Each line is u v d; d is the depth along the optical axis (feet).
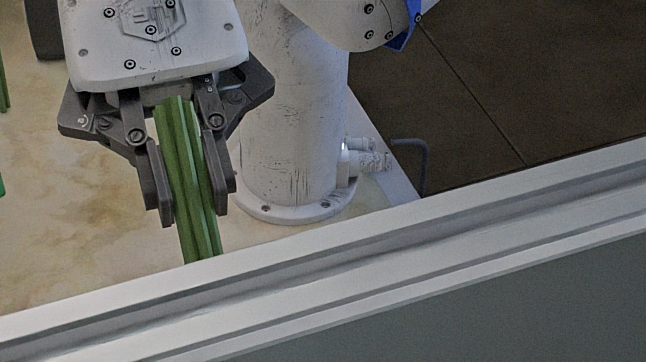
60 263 3.515
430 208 1.192
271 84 2.301
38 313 1.085
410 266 1.138
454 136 8.023
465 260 1.145
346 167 3.658
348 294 1.111
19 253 3.537
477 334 1.191
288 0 3.031
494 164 7.845
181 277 1.119
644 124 8.167
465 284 1.126
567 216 1.190
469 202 1.199
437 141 7.983
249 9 3.226
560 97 8.338
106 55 2.216
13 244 3.561
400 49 3.111
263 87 2.297
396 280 1.125
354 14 2.905
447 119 8.140
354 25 2.924
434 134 8.031
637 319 1.295
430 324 1.147
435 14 8.962
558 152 7.946
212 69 2.234
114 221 3.638
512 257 1.150
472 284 1.129
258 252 1.144
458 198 1.203
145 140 2.196
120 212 3.665
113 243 3.576
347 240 1.158
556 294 1.198
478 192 1.210
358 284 1.120
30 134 3.896
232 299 1.131
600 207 1.200
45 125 3.929
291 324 1.085
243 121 3.540
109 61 2.211
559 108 8.256
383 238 1.167
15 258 3.523
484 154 7.909
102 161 3.819
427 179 7.728
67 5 2.268
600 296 1.233
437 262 1.142
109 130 2.220
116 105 2.300
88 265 3.512
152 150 2.179
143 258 3.538
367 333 1.116
